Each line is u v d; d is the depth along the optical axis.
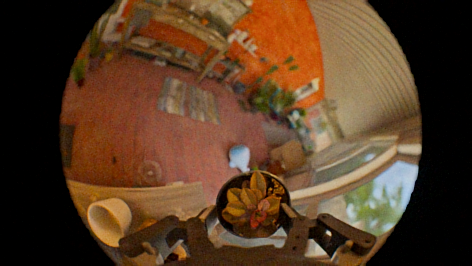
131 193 0.132
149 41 0.776
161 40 1.036
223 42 1.119
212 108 1.672
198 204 0.248
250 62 2.132
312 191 0.871
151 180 0.664
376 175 0.358
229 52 1.758
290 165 2.017
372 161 0.467
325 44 1.487
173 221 0.052
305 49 1.880
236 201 0.092
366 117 1.367
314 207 0.642
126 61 0.687
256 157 1.992
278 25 1.304
